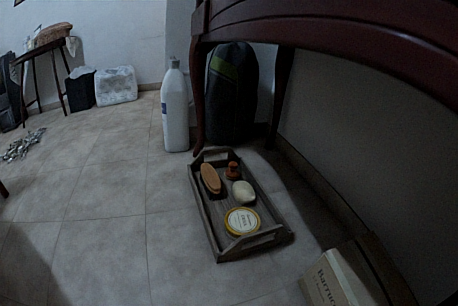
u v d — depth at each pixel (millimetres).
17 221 370
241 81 695
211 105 728
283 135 826
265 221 521
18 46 756
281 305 332
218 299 344
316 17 75
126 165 698
